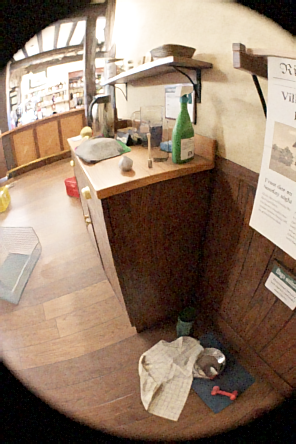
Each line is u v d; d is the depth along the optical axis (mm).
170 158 735
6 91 2419
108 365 849
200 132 758
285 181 323
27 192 2690
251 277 724
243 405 595
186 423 554
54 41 2539
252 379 722
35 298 1163
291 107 254
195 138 751
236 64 282
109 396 681
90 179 594
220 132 665
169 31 649
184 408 638
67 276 1384
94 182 572
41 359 777
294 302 521
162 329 1070
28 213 2152
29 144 3376
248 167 607
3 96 2429
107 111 954
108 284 1352
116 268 726
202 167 702
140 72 723
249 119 534
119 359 890
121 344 974
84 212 1447
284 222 349
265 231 402
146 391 728
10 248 1586
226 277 873
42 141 3542
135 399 684
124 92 1274
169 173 635
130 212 646
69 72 4251
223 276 892
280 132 298
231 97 559
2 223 1959
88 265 1496
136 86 1093
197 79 649
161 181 658
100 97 901
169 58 494
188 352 928
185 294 1104
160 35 712
